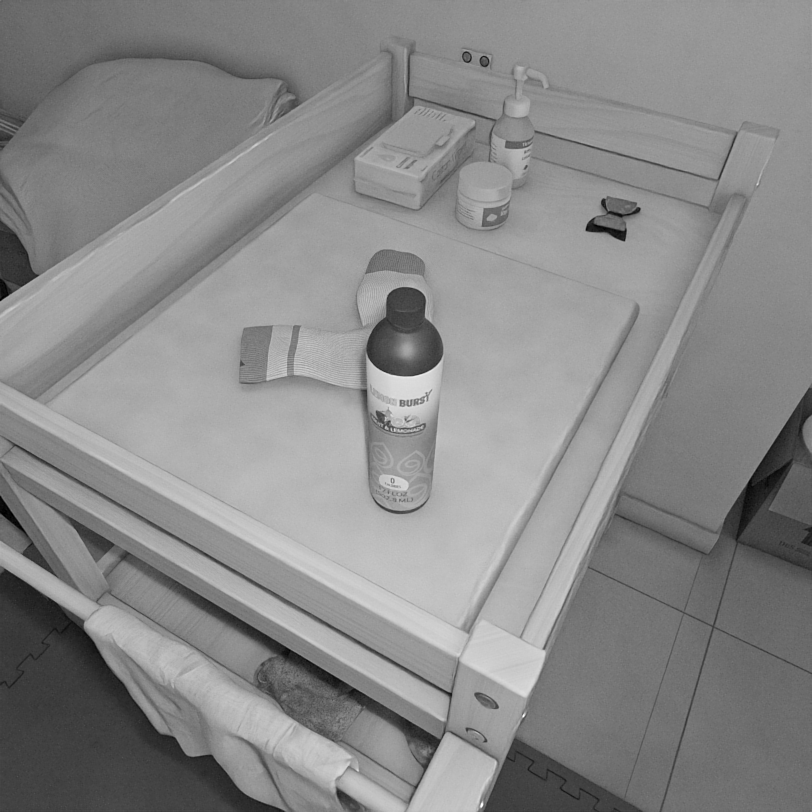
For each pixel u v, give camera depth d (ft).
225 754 1.797
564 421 2.165
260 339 2.320
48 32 5.014
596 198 3.205
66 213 4.156
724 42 2.966
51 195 4.229
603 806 3.896
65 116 4.607
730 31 2.929
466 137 3.291
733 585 4.865
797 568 4.965
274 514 1.915
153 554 1.996
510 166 3.150
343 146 3.362
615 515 5.234
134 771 3.966
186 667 1.724
